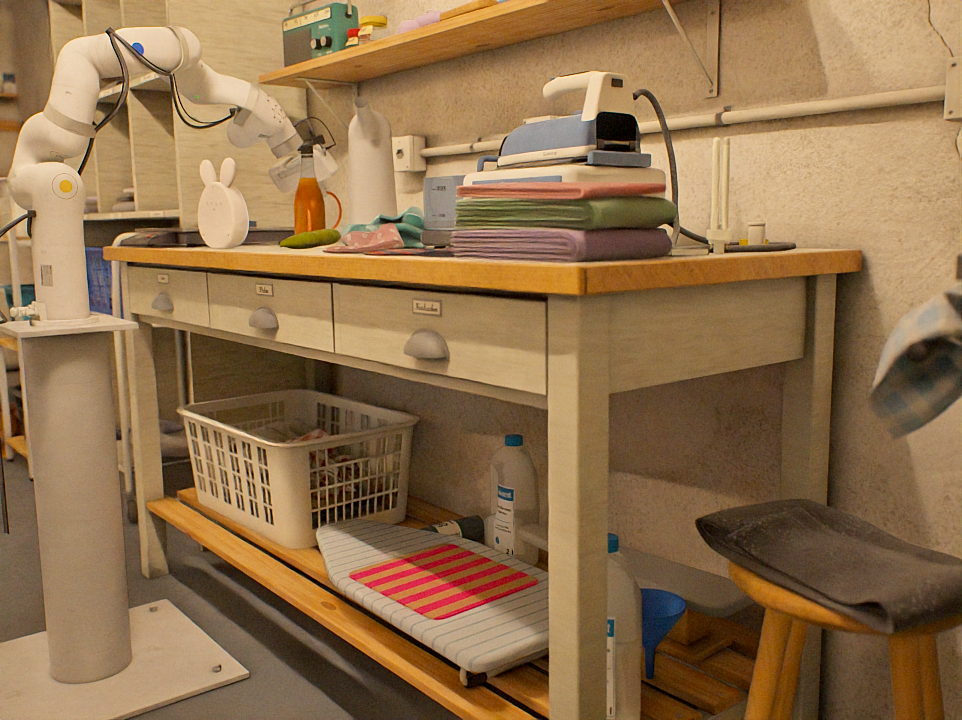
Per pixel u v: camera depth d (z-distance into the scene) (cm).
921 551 114.3
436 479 237.8
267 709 177.0
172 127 280.7
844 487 148.1
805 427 143.5
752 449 160.9
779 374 155.2
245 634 209.4
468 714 134.8
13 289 328.4
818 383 142.5
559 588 115.1
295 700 180.2
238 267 172.3
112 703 177.7
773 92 150.5
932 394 95.1
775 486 158.1
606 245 111.1
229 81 200.2
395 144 227.0
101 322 182.5
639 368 117.9
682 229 159.9
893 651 105.9
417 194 231.6
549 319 111.4
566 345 109.5
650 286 110.5
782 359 138.5
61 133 175.5
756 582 111.0
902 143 135.2
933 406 95.4
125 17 268.8
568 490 111.9
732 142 157.5
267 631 210.8
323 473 211.4
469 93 211.1
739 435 162.8
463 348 125.5
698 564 172.9
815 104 142.4
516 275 110.8
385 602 153.5
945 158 130.9
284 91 263.8
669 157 151.5
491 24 176.5
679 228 147.7
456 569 166.8
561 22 175.6
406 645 156.4
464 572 165.3
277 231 227.4
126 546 268.3
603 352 110.8
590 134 141.2
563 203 110.8
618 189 111.1
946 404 95.8
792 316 139.0
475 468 224.1
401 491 219.2
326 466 203.4
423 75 224.4
